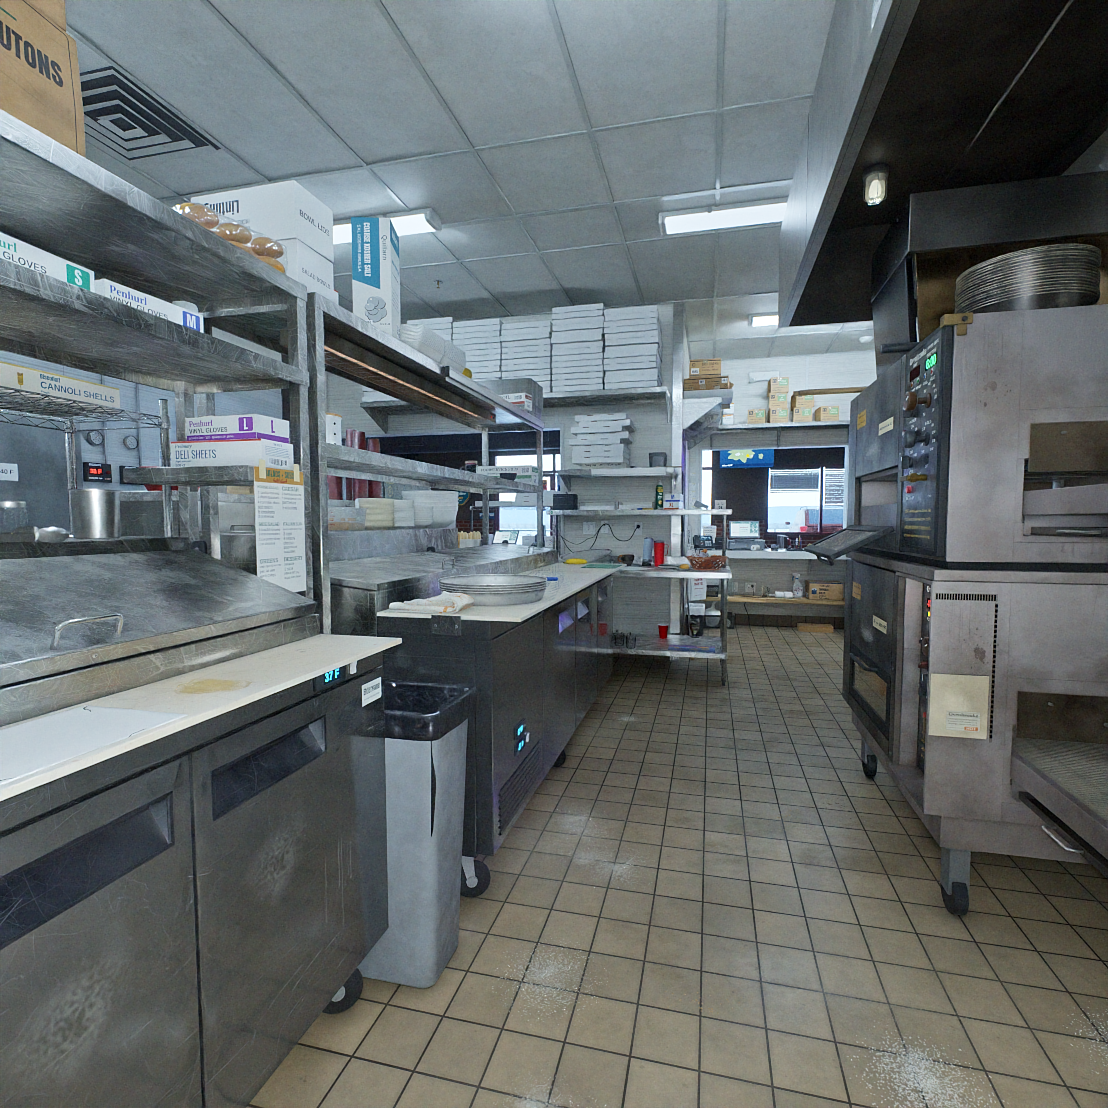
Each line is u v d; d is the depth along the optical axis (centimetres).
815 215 231.6
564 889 205.7
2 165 116.6
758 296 511.9
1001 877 212.3
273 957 115.0
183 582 138.3
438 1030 148.8
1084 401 169.9
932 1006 156.0
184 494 190.3
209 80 260.6
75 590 116.6
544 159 317.7
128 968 86.1
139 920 87.6
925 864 220.4
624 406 539.8
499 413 385.6
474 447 1007.4
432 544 328.8
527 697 222.8
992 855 226.3
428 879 158.6
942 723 183.0
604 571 350.5
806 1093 132.3
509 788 203.0
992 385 174.9
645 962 171.6
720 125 289.5
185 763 95.0
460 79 260.1
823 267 351.6
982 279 182.0
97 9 224.4
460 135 297.9
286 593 153.8
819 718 383.4
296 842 121.0
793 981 164.5
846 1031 148.4
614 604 552.7
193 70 254.8
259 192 187.3
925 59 220.3
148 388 417.1
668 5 222.9
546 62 250.5
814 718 383.5
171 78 259.4
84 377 374.5
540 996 159.4
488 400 325.0
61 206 131.8
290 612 146.0
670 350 527.2
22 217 136.6
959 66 223.7
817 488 1080.4
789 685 460.4
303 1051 142.9
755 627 711.3
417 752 154.8
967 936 182.2
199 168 325.5
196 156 314.8
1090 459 169.9
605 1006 156.1
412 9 224.5
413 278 473.2
